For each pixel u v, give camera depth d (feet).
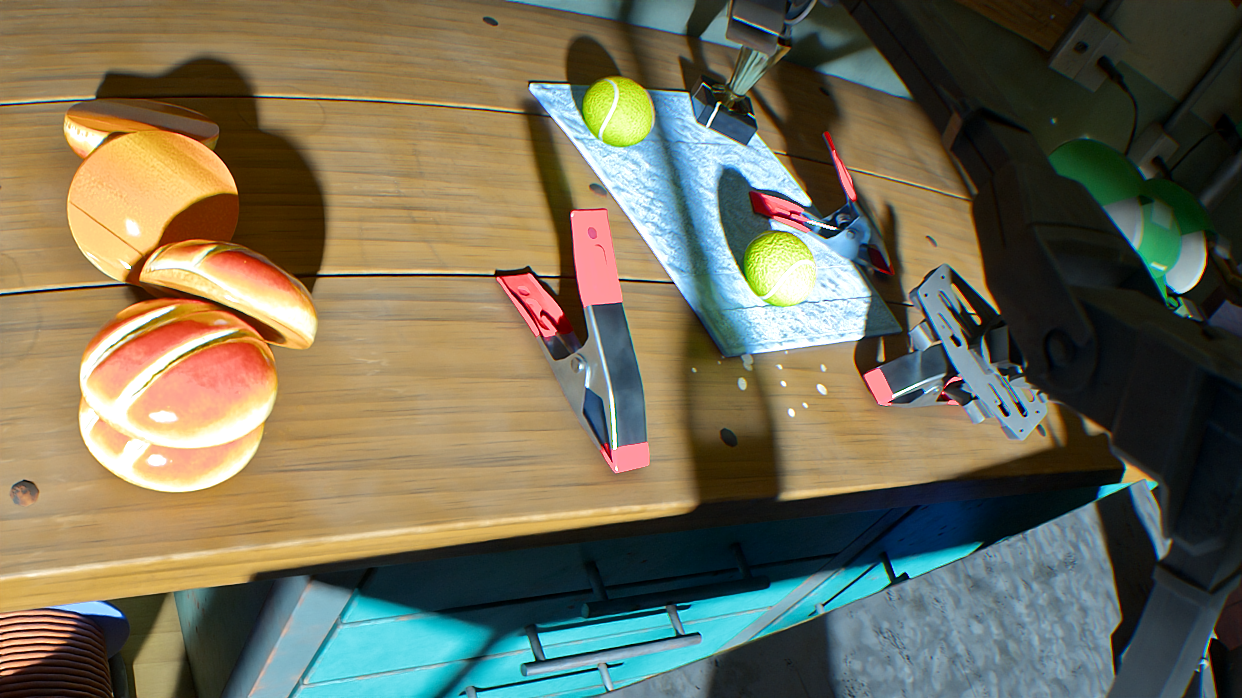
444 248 2.395
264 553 1.975
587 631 3.186
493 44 2.885
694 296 2.503
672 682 1.855
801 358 2.527
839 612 2.017
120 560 1.888
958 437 2.577
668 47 3.167
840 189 3.019
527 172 2.604
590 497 2.151
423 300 2.301
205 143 2.173
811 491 2.317
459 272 2.372
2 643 3.420
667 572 2.867
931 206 3.187
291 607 2.544
